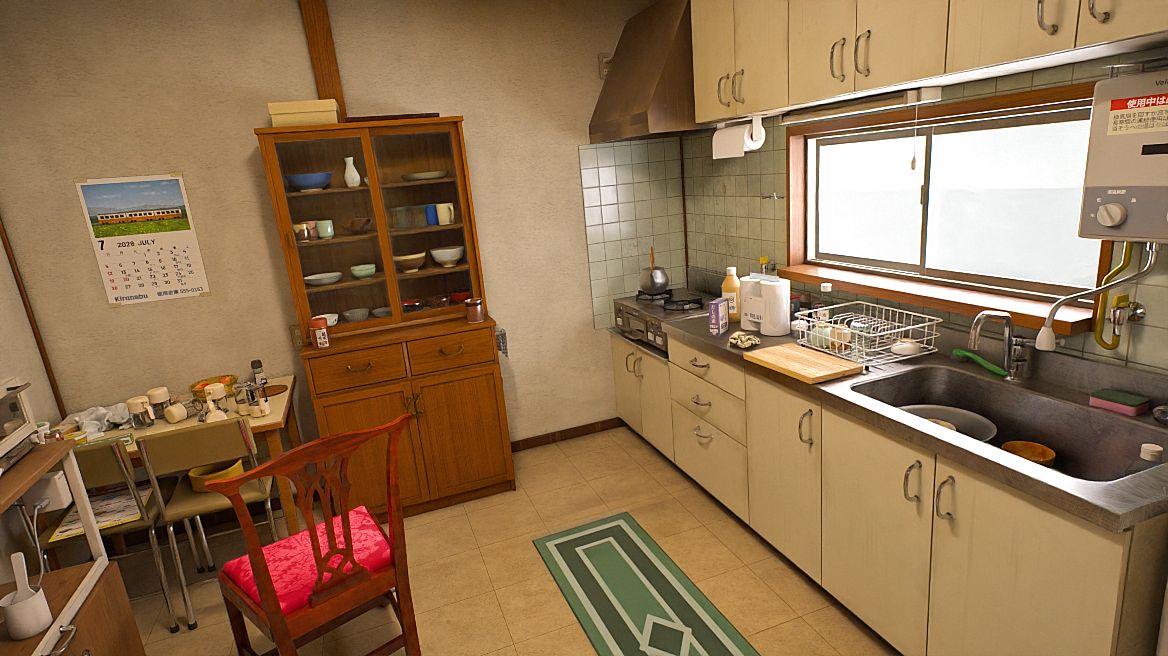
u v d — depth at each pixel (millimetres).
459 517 3130
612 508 3074
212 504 2482
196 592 2748
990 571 1583
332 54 3025
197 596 2720
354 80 3094
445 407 3096
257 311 3163
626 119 3019
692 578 2511
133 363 3028
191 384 2985
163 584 2475
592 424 3938
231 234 3053
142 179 2885
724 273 3556
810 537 2259
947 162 2246
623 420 4009
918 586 1816
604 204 3668
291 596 1902
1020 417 1907
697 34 2713
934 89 2027
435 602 2520
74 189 2812
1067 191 1897
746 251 3318
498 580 2616
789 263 2992
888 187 2542
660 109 2819
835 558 2147
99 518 2444
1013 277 2094
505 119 3379
